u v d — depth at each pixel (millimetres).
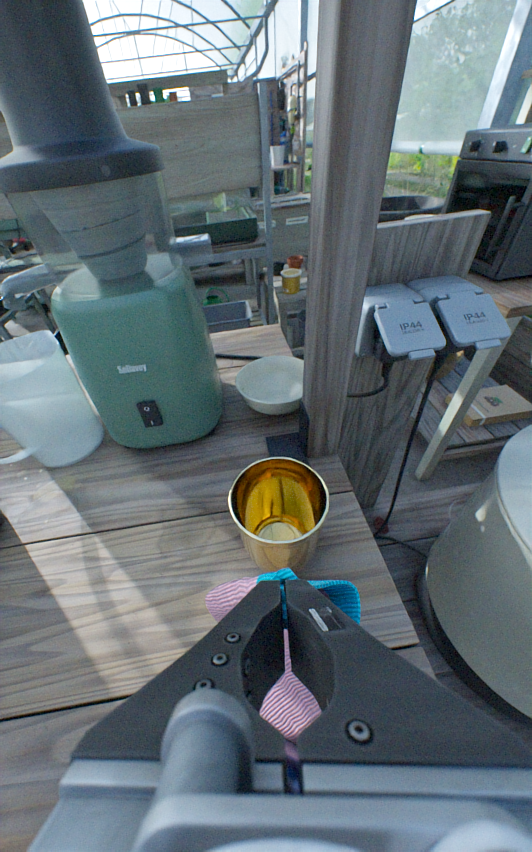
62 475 403
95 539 332
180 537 324
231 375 537
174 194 1308
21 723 228
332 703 65
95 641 262
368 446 604
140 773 53
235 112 1158
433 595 546
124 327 298
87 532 339
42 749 217
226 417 457
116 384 333
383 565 285
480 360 914
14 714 232
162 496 364
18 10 189
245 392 455
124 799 51
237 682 73
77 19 208
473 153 883
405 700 64
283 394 473
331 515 326
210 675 75
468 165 906
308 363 302
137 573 301
